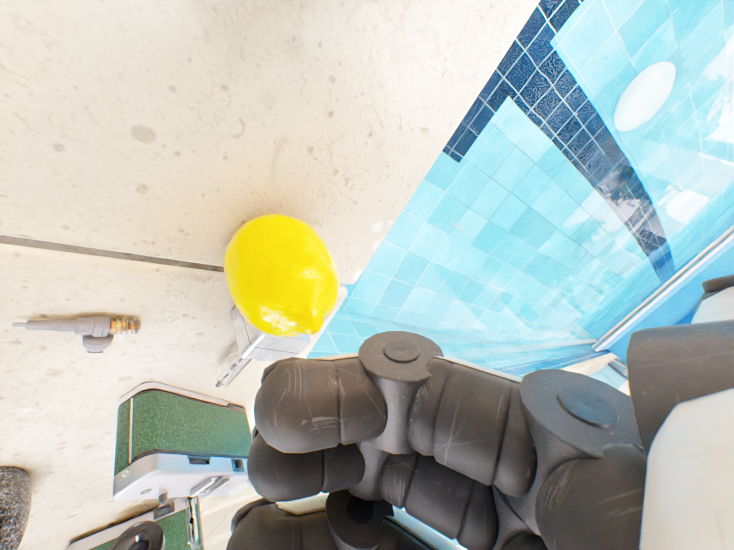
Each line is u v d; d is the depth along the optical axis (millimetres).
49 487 241
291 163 169
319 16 133
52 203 129
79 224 138
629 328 3118
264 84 139
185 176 147
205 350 229
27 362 168
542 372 62
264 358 200
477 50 181
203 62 124
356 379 62
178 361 223
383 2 141
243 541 72
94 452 240
